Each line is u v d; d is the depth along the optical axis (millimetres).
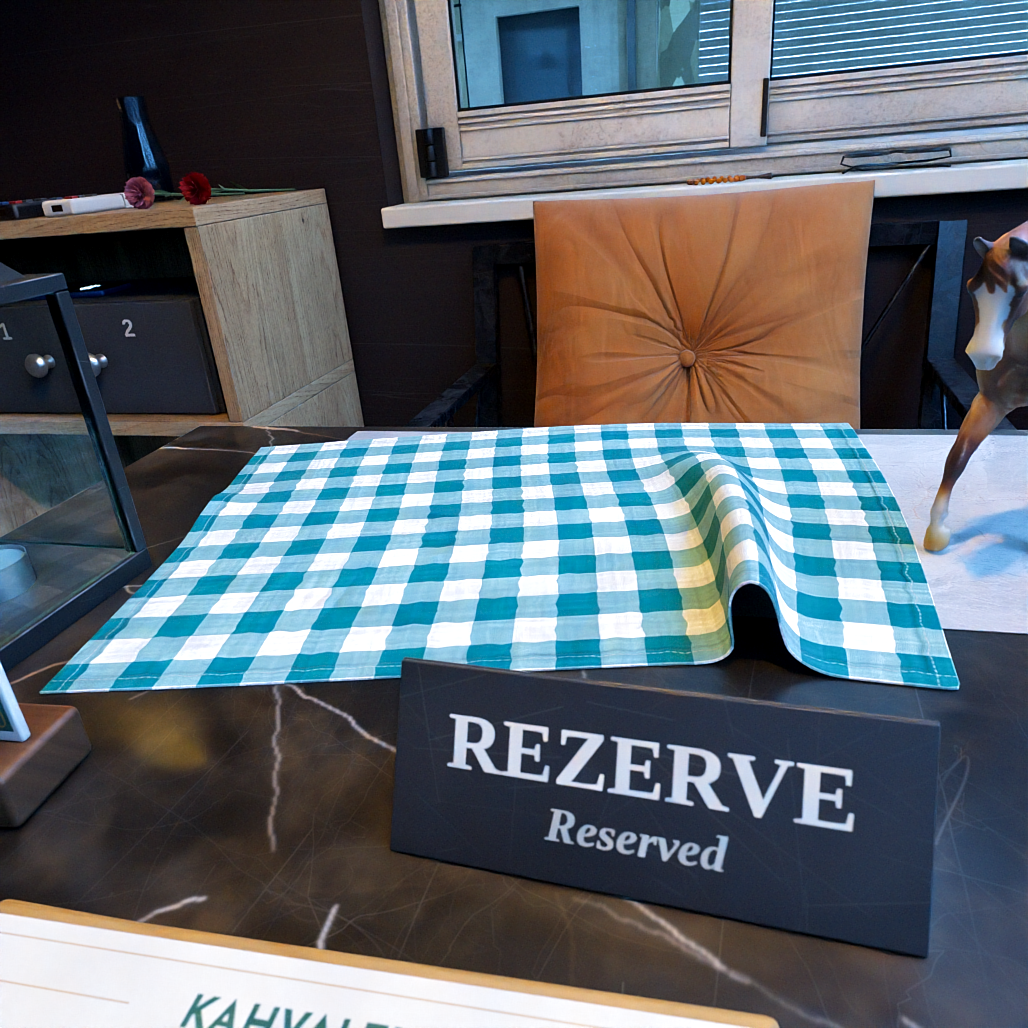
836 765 207
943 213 1054
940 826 237
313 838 252
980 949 201
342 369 1329
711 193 1086
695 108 1134
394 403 1389
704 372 1005
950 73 1073
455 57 1194
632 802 222
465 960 210
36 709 290
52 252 1386
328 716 307
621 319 1017
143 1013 189
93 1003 192
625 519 440
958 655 310
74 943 208
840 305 973
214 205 994
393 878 236
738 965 203
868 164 1066
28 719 285
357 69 1171
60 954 205
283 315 1152
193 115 1265
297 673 333
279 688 326
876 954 202
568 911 221
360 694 318
